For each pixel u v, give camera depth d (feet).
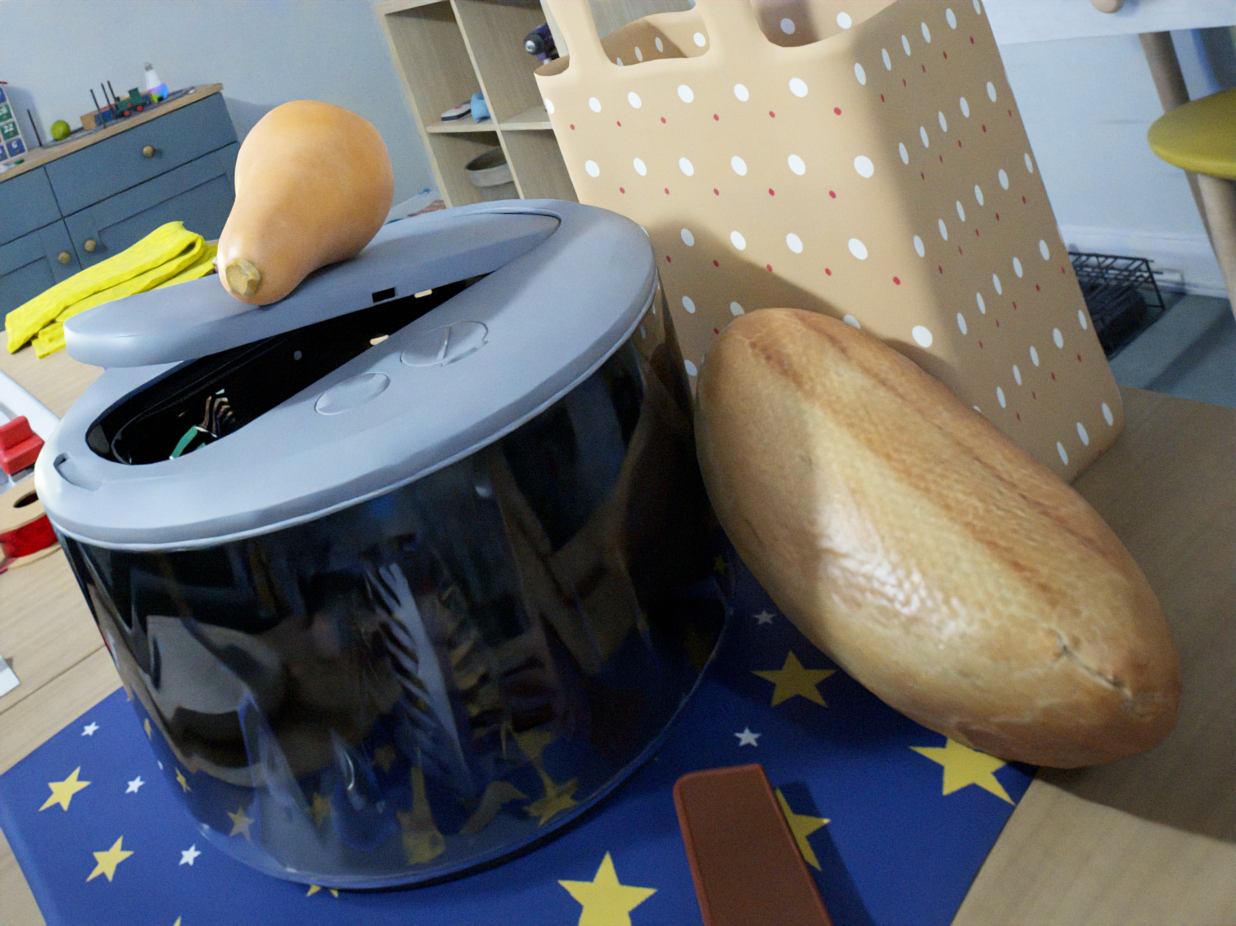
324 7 12.987
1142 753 1.142
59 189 10.060
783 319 1.383
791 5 1.775
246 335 1.311
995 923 1.043
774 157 1.506
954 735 1.125
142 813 1.498
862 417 1.253
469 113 10.029
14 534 2.366
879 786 1.167
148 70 11.245
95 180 10.213
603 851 1.197
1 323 9.736
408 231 1.747
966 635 1.079
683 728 1.310
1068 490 1.179
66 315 4.073
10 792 1.643
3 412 3.380
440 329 1.367
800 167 1.476
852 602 1.157
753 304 1.619
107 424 1.524
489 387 1.183
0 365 3.993
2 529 2.336
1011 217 1.492
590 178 1.807
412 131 13.324
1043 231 1.512
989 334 1.428
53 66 11.494
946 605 1.097
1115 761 1.070
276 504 1.135
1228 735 1.147
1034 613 1.064
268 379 1.634
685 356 1.772
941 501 1.157
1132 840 1.080
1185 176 6.333
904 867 1.093
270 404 1.631
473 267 1.487
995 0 4.942
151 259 4.244
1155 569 1.326
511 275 1.462
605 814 1.237
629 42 1.981
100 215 10.198
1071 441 1.481
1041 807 1.114
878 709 1.249
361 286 1.397
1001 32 4.967
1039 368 1.483
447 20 10.530
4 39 11.308
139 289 4.072
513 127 9.105
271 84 12.566
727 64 1.515
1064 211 6.960
